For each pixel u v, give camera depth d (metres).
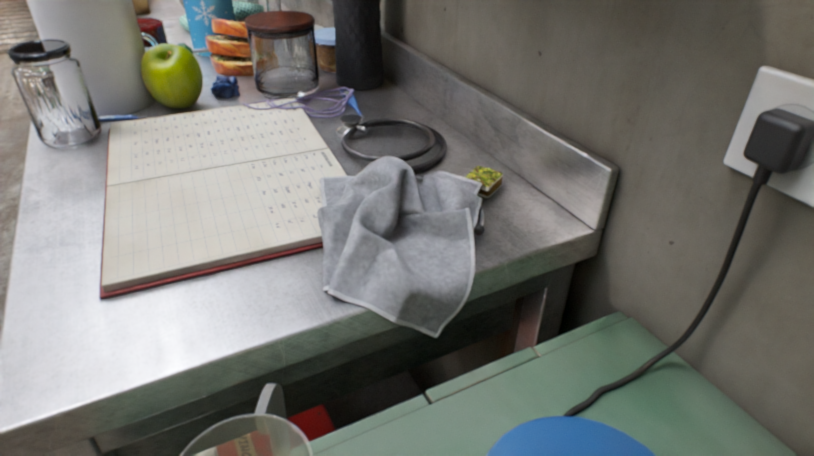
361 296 0.511
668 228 0.541
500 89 0.731
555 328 0.714
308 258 0.565
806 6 0.382
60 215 0.624
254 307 0.503
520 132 0.690
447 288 0.533
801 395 0.460
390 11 0.963
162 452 0.552
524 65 0.674
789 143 0.381
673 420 0.502
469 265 0.555
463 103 0.795
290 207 0.622
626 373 0.547
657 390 0.530
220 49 1.001
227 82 0.927
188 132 0.783
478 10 0.729
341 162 0.742
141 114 0.866
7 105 3.181
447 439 0.482
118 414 0.432
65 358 0.449
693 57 0.469
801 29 0.388
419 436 0.484
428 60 0.861
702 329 0.535
